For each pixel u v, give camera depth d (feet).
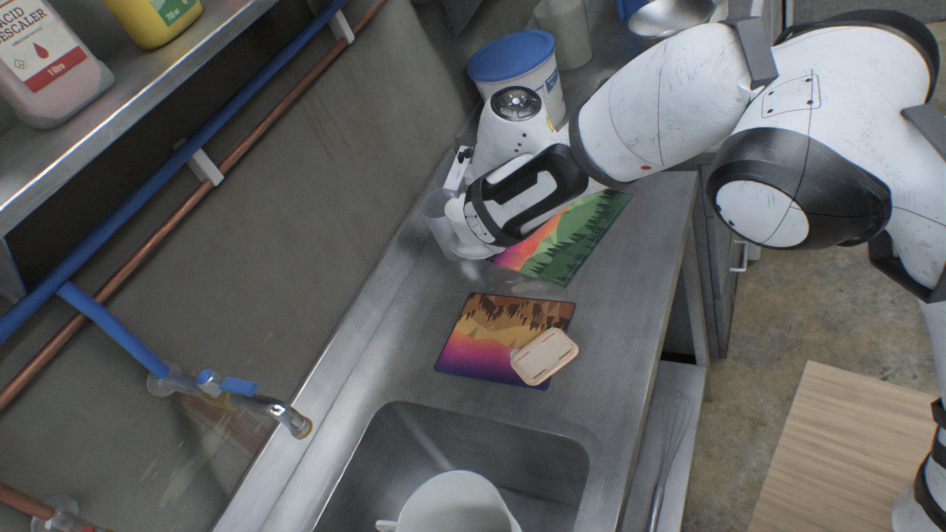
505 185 2.263
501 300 3.786
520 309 3.677
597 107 1.883
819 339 5.909
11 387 2.138
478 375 3.432
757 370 5.905
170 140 2.708
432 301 4.010
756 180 1.339
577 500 3.555
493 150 2.662
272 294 3.271
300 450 3.451
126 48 2.454
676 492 4.739
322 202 3.571
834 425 2.867
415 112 4.356
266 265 3.224
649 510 4.714
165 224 2.622
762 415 5.579
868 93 1.341
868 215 1.320
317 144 3.511
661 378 5.482
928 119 1.312
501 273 3.970
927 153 1.306
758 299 6.465
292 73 3.317
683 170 4.216
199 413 2.909
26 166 1.779
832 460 2.764
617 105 1.777
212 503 3.000
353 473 3.365
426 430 3.711
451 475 3.326
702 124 1.591
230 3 2.374
